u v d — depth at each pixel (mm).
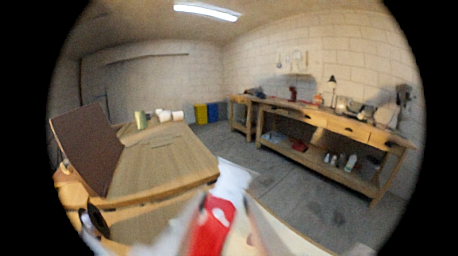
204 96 3460
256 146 2058
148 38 1832
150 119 1042
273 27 1738
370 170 608
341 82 1112
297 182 1223
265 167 1564
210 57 3175
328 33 998
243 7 1300
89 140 194
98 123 288
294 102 1542
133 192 240
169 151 510
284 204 950
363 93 861
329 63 1182
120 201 186
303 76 1587
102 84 1478
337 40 934
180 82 2862
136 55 1783
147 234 135
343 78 1070
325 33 1037
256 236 55
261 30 1989
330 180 1123
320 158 1252
